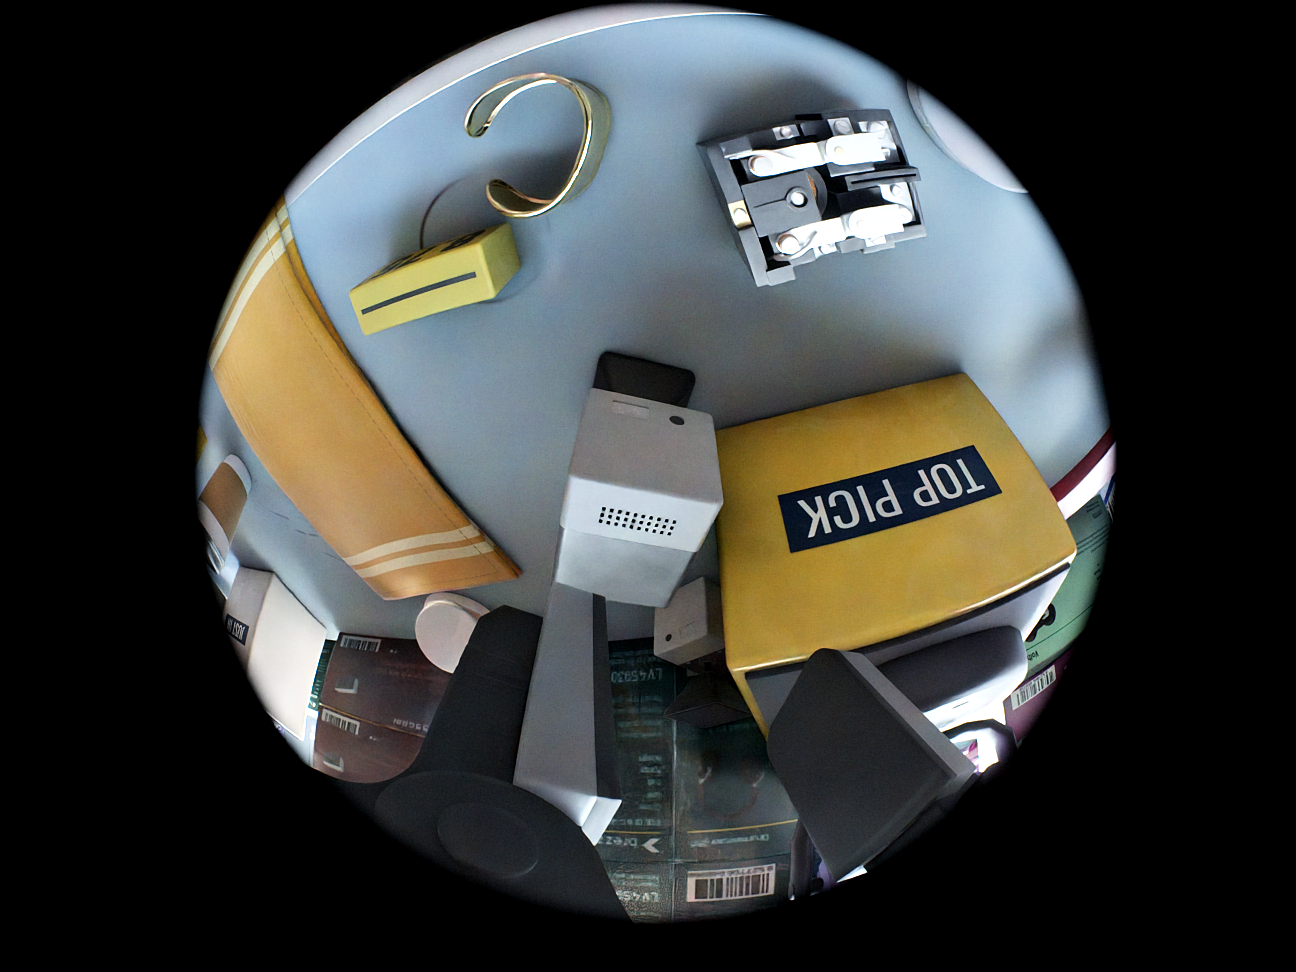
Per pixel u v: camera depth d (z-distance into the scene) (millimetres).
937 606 135
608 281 198
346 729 356
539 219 177
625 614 381
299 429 247
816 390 233
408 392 236
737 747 307
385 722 365
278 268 166
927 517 163
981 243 166
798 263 153
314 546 345
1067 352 196
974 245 168
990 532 144
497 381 233
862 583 154
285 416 240
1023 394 224
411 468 265
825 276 192
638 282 198
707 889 210
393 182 156
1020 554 131
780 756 60
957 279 183
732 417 246
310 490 287
